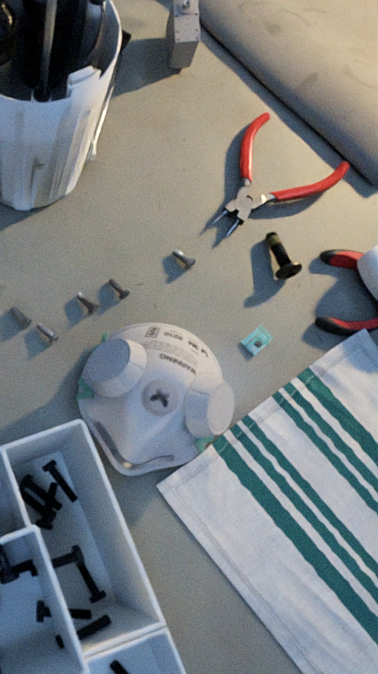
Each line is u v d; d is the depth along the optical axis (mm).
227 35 575
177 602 448
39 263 519
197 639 441
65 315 507
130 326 486
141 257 522
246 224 533
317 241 530
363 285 519
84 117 428
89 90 400
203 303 512
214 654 439
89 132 461
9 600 379
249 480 470
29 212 532
